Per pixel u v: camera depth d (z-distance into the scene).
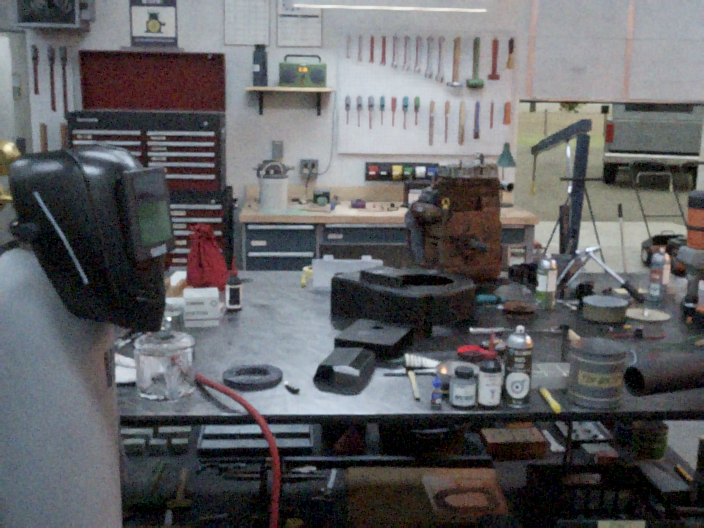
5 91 7.279
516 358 1.904
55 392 1.481
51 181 1.375
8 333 1.455
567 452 2.934
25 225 1.378
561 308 2.847
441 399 1.973
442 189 3.000
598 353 1.904
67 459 1.514
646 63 8.717
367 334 2.333
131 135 4.985
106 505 1.592
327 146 5.529
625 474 2.424
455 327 2.589
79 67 5.214
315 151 5.531
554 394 2.020
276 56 5.388
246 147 5.495
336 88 5.456
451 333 2.523
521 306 2.760
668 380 1.883
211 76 5.343
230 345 2.363
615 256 8.637
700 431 4.113
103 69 5.286
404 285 2.582
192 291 2.590
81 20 5.060
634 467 2.419
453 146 5.566
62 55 5.233
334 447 3.141
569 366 2.150
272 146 5.461
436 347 2.380
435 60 5.442
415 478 2.869
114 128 4.970
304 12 5.338
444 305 2.510
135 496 2.646
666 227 10.728
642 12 8.606
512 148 5.616
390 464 2.999
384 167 5.508
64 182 1.371
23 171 1.397
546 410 1.916
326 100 5.467
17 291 1.445
